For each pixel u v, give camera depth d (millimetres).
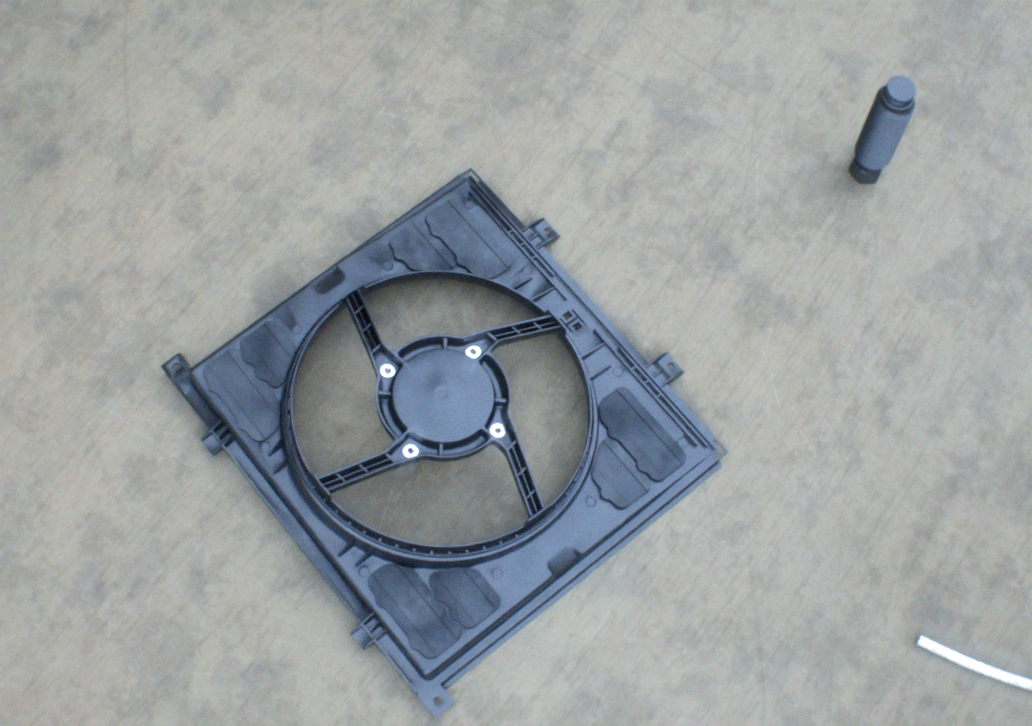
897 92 702
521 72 801
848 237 765
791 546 705
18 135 787
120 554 703
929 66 804
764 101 795
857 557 703
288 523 703
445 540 706
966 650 686
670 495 708
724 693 679
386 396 694
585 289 754
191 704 677
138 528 708
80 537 706
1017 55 808
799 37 810
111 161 781
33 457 720
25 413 729
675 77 800
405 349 704
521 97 795
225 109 792
